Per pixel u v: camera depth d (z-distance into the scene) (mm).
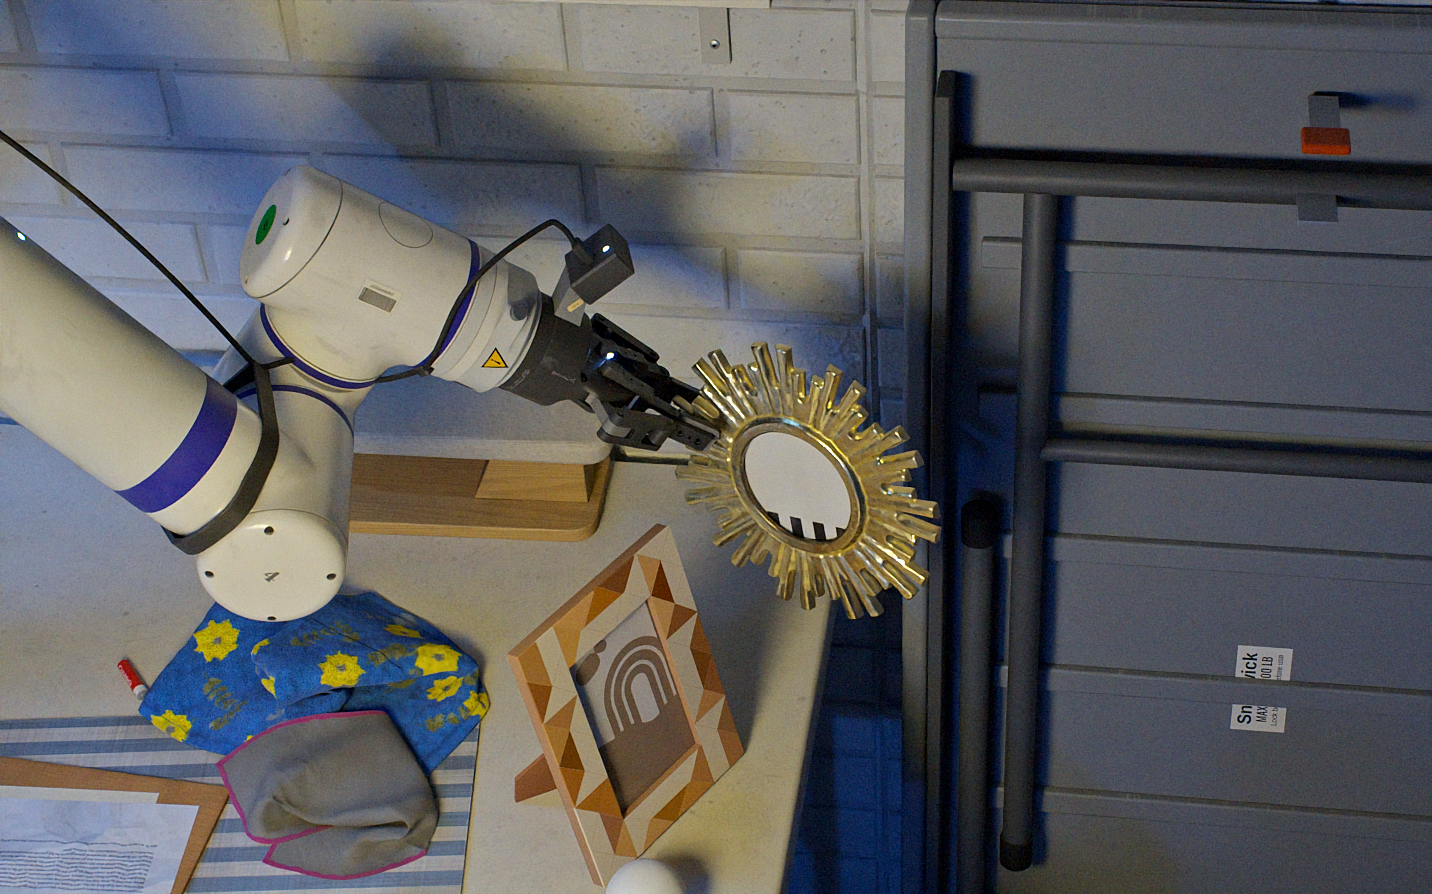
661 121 2009
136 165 2123
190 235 2164
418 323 1747
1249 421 2000
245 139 2093
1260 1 1853
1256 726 2173
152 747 1993
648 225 2079
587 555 2135
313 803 1920
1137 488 2063
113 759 1986
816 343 2132
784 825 1898
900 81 1948
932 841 2242
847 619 2341
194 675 2028
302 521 1663
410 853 1892
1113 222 1936
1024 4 1863
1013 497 2088
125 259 2194
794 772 1937
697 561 2121
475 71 2011
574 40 1977
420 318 1745
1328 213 1821
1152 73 1865
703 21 1935
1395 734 2153
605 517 2169
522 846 1898
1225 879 2272
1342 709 2136
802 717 1980
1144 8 1848
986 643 2124
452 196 2091
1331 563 2059
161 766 1977
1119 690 2164
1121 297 1970
